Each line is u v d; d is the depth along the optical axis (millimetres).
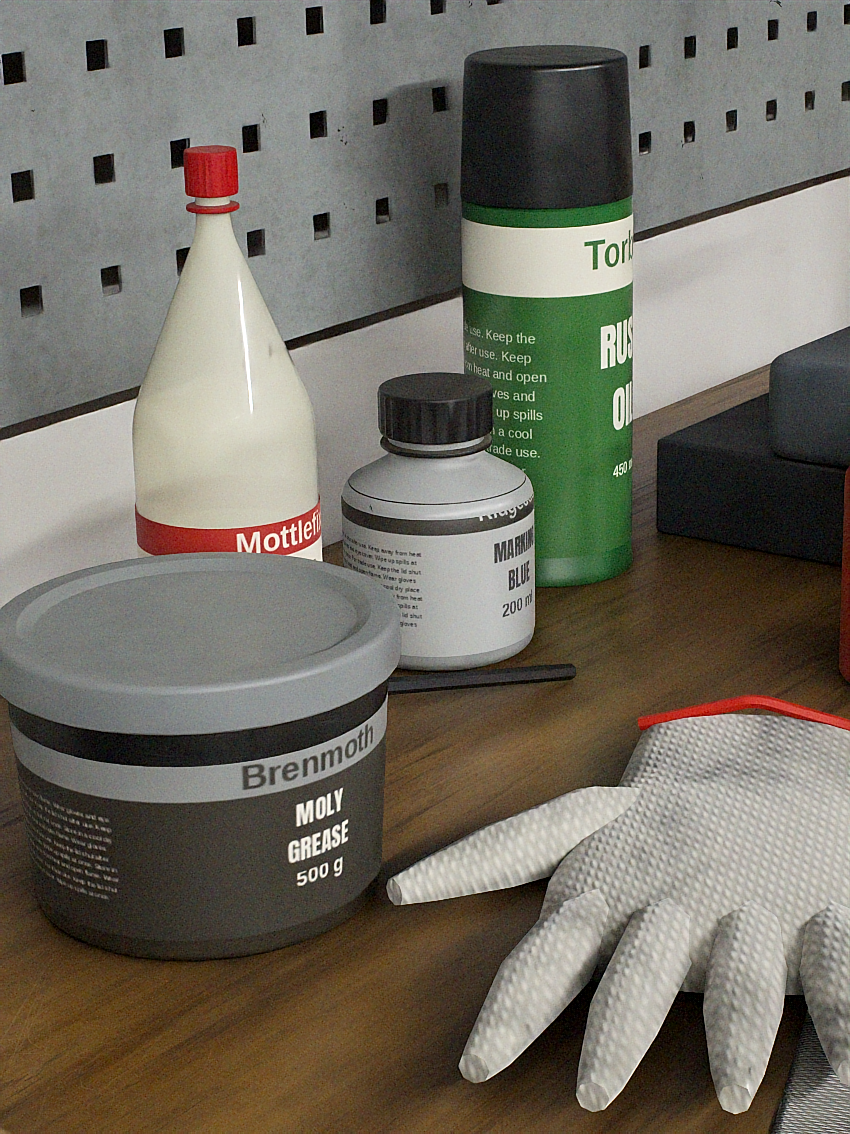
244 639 678
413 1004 648
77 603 709
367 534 868
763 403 1062
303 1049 627
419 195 982
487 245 929
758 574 972
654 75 1105
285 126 909
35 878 697
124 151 844
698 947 643
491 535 862
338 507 1049
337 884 682
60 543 918
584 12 1052
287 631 683
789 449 974
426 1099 603
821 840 695
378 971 666
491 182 920
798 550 986
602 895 669
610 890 671
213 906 664
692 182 1147
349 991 656
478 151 923
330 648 662
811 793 727
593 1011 607
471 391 866
